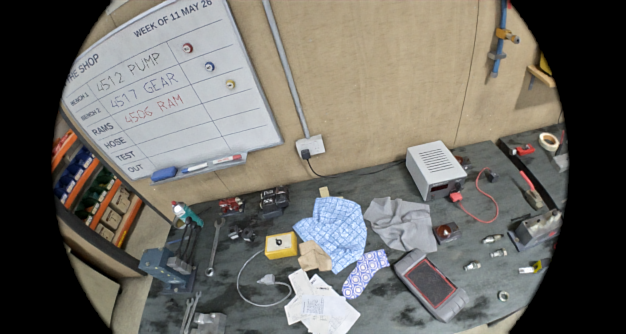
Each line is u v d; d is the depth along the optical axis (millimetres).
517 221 752
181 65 725
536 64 789
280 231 988
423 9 665
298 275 832
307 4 645
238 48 708
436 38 731
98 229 2127
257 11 648
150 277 1987
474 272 684
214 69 747
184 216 1012
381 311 682
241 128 922
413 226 842
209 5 611
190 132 915
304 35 709
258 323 739
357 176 1105
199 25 646
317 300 751
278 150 1035
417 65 799
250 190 1215
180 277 857
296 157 1073
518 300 574
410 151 969
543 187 806
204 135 932
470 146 1062
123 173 1035
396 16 680
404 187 995
